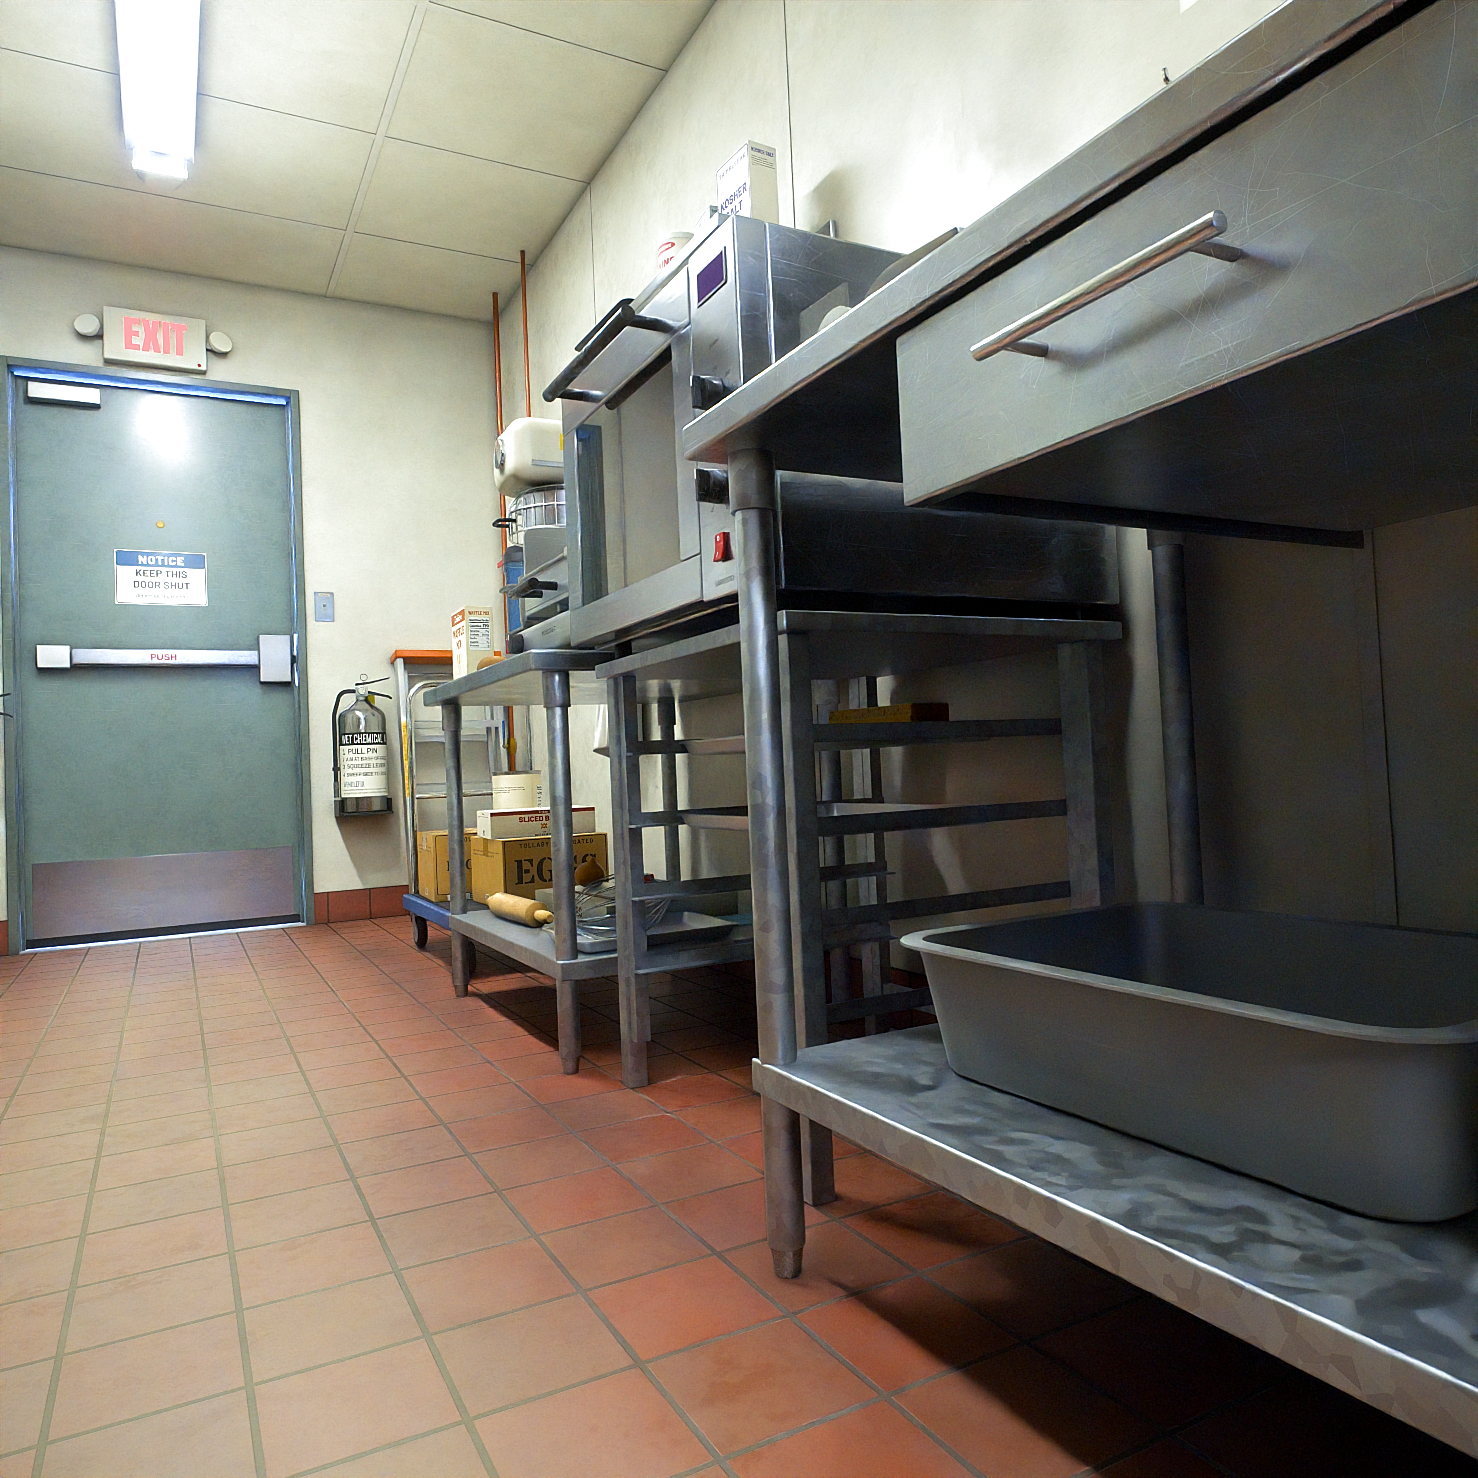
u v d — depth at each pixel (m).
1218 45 1.414
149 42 2.652
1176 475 0.805
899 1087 1.003
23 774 3.698
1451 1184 0.668
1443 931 0.973
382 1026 2.307
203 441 4.018
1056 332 0.678
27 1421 0.903
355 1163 1.482
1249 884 1.401
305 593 4.093
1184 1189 0.743
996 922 1.140
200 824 3.946
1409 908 1.220
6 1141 1.644
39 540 3.756
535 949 2.015
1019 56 1.738
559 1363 0.956
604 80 2.952
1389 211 0.493
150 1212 1.341
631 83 2.970
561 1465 0.815
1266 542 1.368
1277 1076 0.721
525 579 2.147
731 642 1.390
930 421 0.791
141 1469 0.832
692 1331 1.000
